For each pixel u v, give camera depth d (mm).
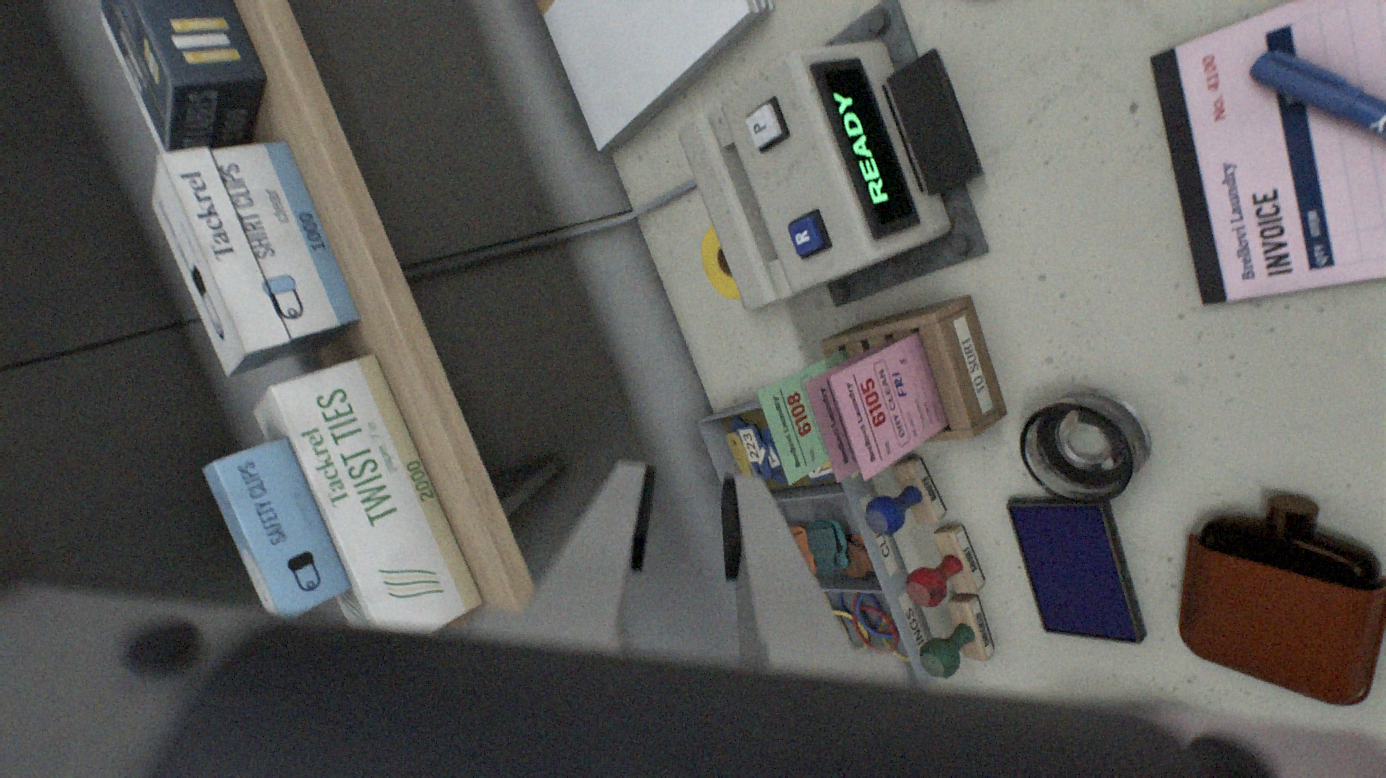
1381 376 431
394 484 525
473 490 498
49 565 532
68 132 579
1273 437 479
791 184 542
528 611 99
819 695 53
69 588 536
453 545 540
